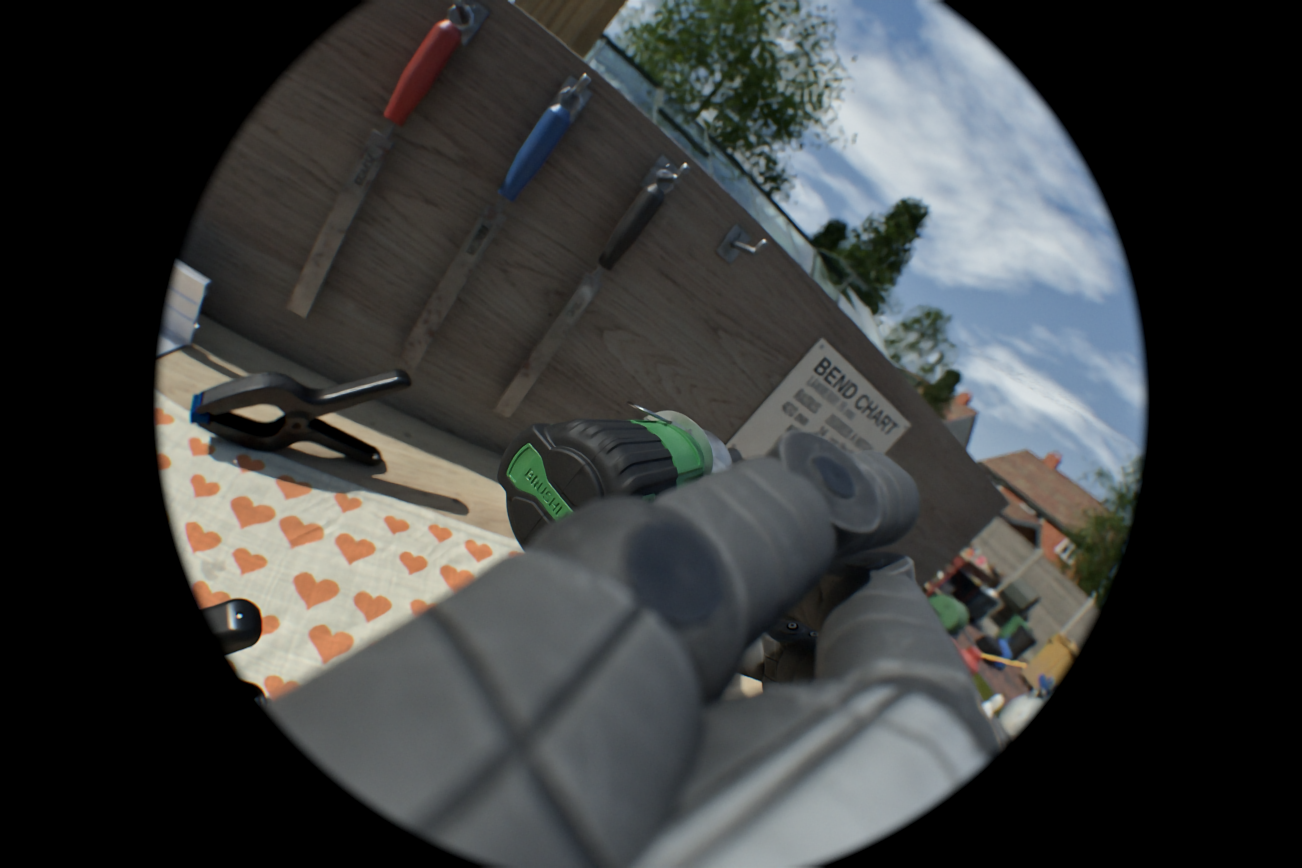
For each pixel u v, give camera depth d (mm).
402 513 390
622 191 457
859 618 63
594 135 423
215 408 286
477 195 421
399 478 424
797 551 57
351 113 353
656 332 549
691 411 625
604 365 552
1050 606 7594
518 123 399
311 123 346
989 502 1023
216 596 221
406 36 335
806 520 60
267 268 393
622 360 555
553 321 481
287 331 429
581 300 476
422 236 425
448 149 393
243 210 360
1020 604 7472
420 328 444
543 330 509
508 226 444
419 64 325
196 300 331
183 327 336
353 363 466
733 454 415
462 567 387
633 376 571
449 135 388
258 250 383
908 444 802
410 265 435
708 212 492
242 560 254
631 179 453
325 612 271
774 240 530
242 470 306
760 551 52
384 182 391
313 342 442
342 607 283
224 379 358
